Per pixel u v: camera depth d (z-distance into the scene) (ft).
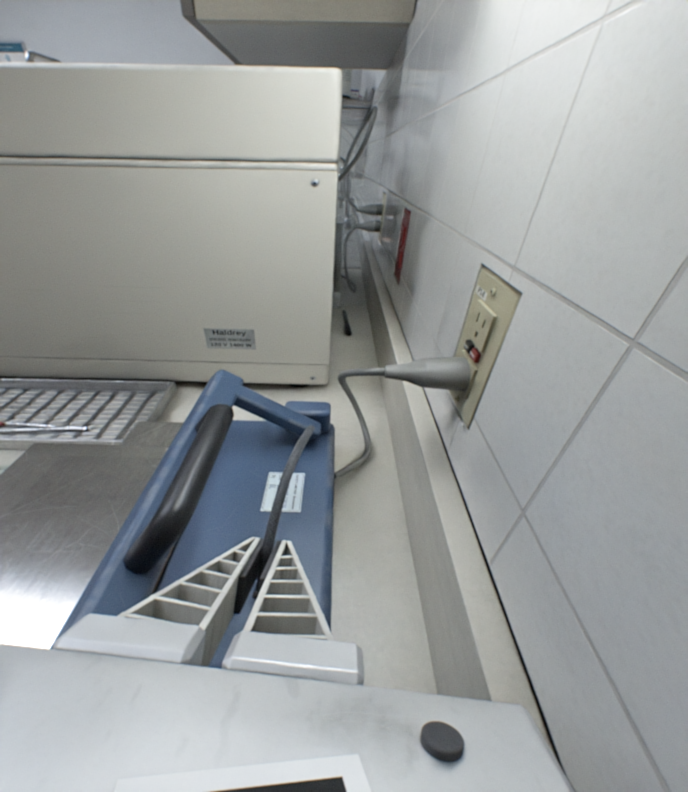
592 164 0.492
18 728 0.191
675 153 0.370
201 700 0.217
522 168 0.680
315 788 0.174
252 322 1.653
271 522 0.492
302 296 1.568
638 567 0.393
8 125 1.206
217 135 1.212
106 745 0.186
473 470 0.842
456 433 0.964
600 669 0.440
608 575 0.433
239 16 1.978
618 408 0.429
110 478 1.158
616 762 0.411
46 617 0.810
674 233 0.368
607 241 0.458
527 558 0.605
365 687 0.237
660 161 0.387
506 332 0.720
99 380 1.850
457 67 1.105
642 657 0.384
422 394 1.334
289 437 1.355
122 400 1.805
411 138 1.784
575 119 0.532
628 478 0.411
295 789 0.173
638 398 0.402
